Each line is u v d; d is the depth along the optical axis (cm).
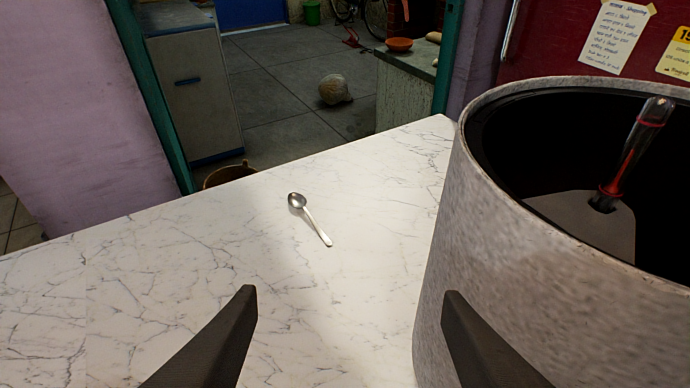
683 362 19.4
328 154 92.3
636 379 21.5
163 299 59.0
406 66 162.4
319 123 275.5
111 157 77.3
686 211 38.5
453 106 131.0
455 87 127.1
